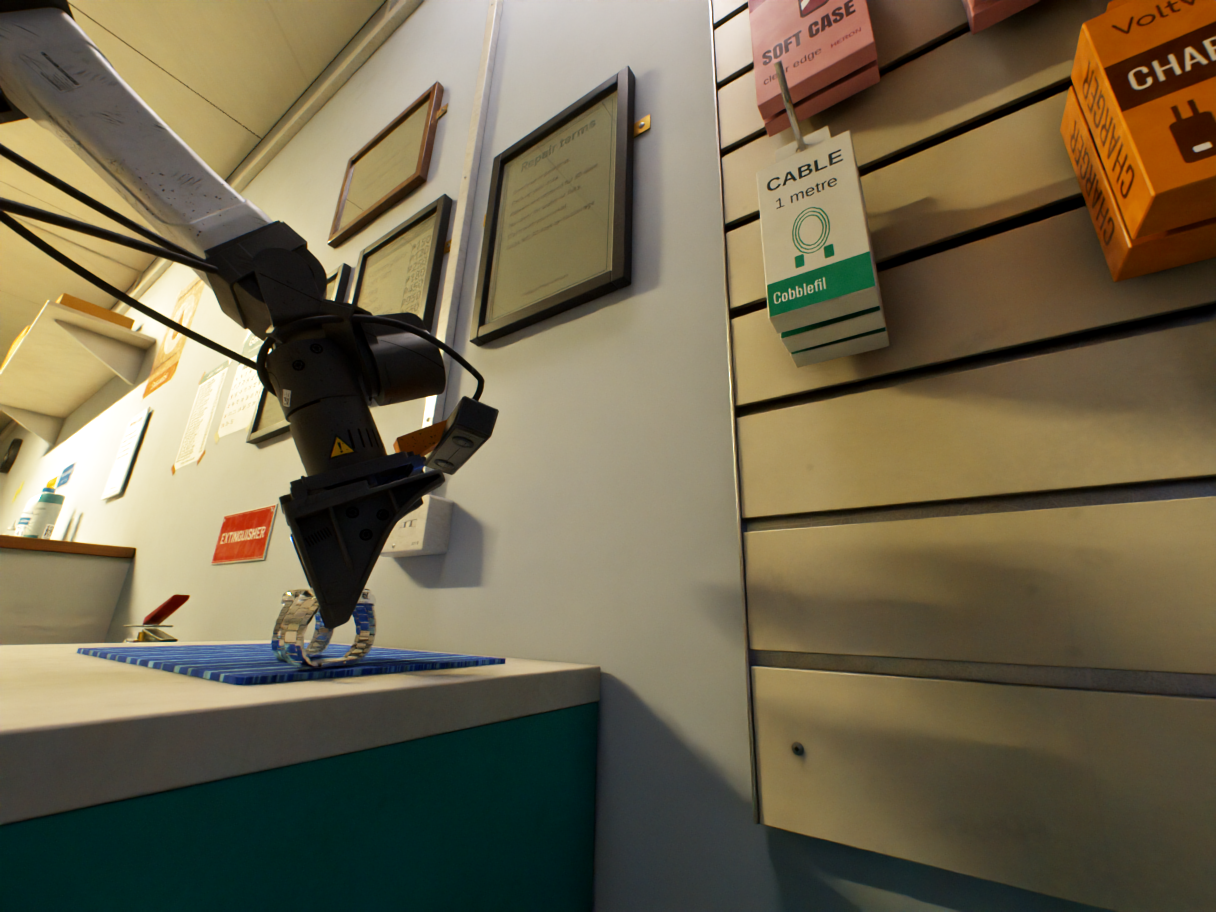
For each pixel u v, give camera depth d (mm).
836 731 319
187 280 1962
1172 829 233
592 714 427
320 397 355
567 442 550
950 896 282
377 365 383
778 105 436
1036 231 334
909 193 390
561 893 365
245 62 1633
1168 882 230
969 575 303
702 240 521
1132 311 294
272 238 358
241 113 1801
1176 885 228
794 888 324
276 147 1677
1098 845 245
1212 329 273
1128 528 270
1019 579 289
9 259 2592
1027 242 335
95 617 1277
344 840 249
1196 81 236
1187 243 260
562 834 375
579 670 418
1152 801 239
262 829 221
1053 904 260
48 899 169
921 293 364
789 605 356
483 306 695
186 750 203
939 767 286
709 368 472
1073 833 250
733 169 500
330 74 1593
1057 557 283
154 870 191
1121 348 292
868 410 362
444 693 307
